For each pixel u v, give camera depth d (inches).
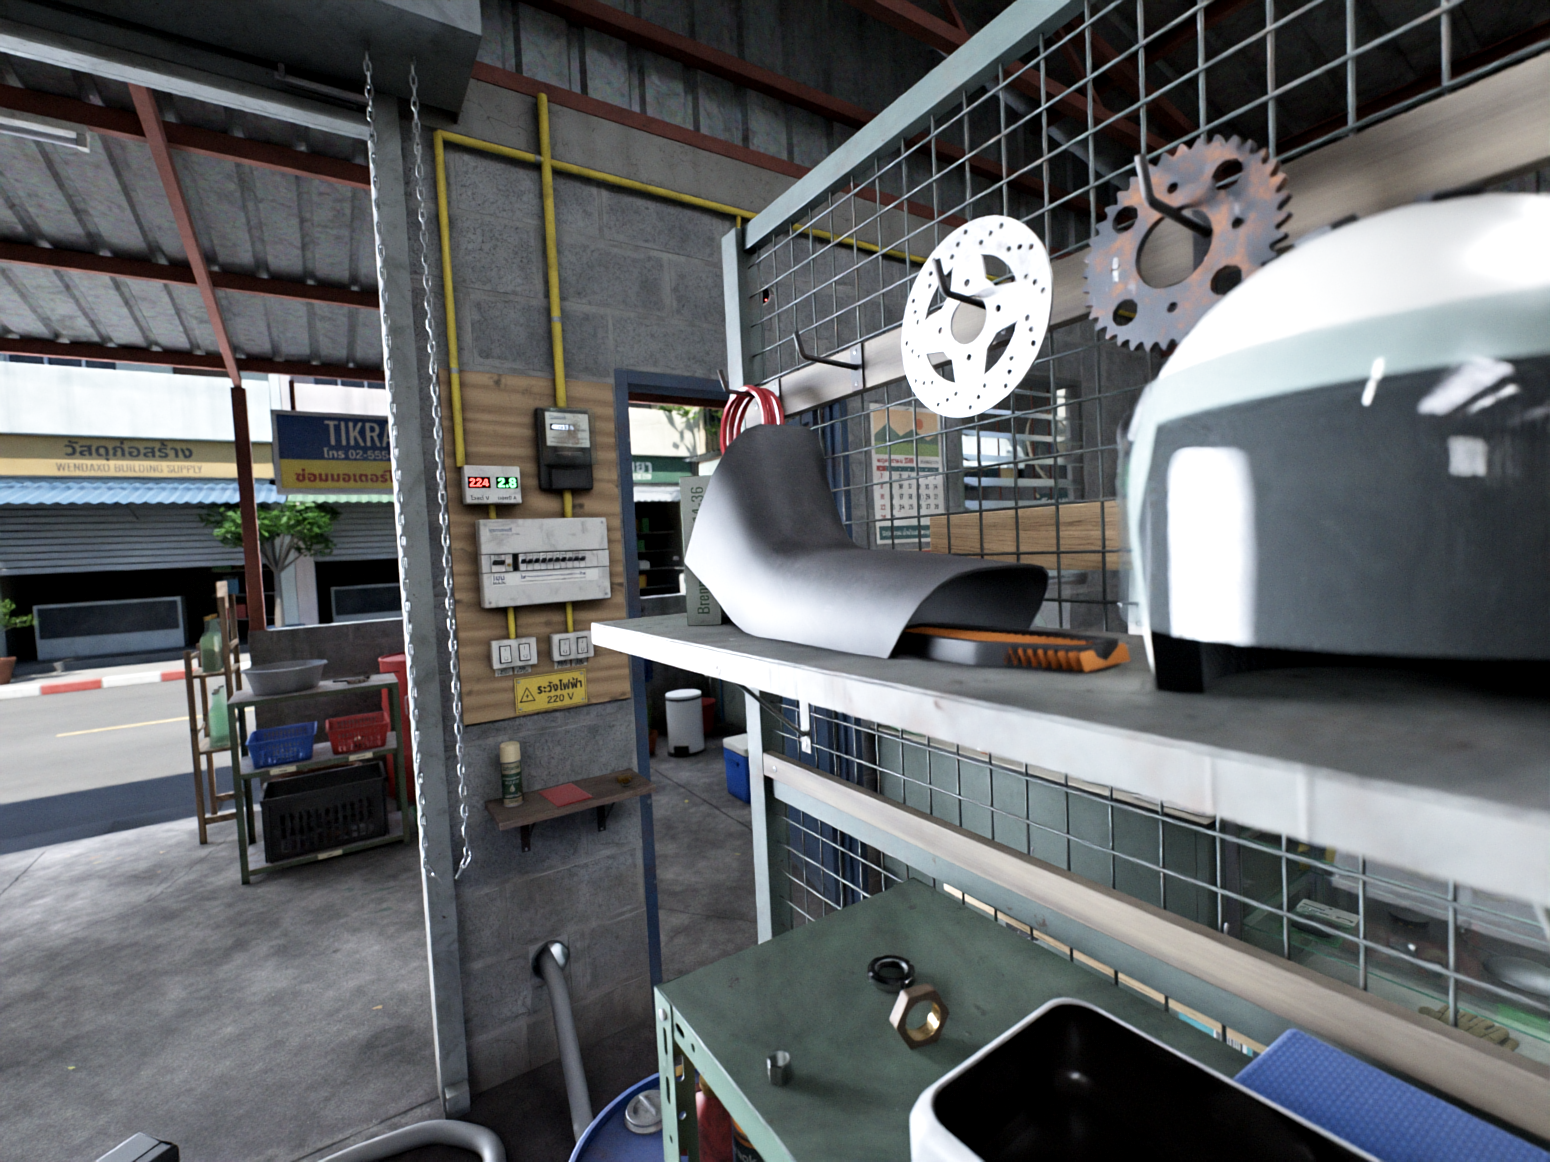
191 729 145.57
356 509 500.90
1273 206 18.36
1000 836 84.55
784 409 42.17
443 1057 70.24
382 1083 76.23
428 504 70.87
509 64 77.75
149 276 123.33
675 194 84.07
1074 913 27.48
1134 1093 19.95
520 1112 71.27
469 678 72.67
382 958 100.60
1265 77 114.10
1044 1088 20.84
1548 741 10.99
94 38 56.22
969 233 26.86
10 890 129.22
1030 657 18.66
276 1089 76.13
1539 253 9.60
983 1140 19.17
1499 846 8.74
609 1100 72.26
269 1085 76.78
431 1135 67.26
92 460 419.27
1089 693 15.83
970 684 17.44
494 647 72.67
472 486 70.64
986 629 22.72
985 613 27.05
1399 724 12.29
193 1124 71.84
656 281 84.49
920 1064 22.43
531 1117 70.56
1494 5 98.16
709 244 88.47
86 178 102.80
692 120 90.35
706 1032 24.42
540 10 78.74
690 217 86.93
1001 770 31.10
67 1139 70.72
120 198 107.67
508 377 74.58
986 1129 19.34
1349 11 19.32
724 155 89.77
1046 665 18.48
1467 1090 17.99
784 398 42.09
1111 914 26.14
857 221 101.89
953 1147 16.08
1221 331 12.51
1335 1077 18.72
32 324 138.65
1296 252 12.54
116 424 420.01
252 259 126.89
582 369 79.59
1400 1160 16.21
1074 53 102.87
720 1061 23.00
